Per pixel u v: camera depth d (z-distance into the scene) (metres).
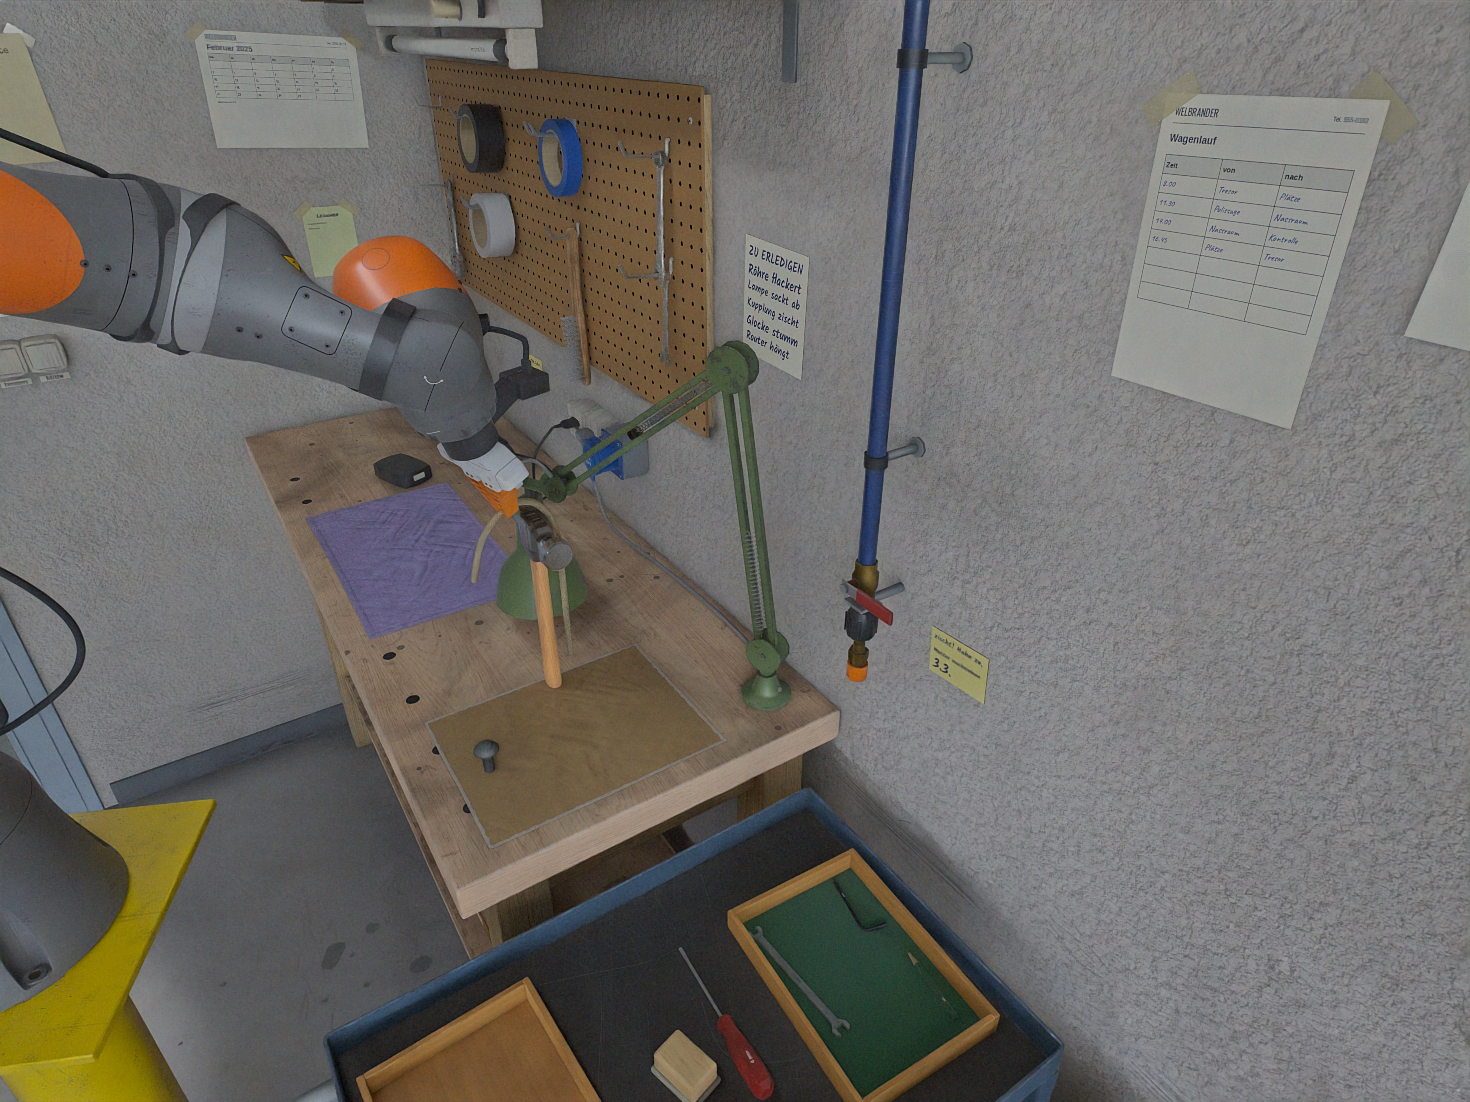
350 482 1.849
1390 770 0.641
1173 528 0.733
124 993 0.905
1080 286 0.743
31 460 1.863
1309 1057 0.765
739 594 1.403
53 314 0.694
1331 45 0.550
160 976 1.863
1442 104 0.513
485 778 1.124
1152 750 0.814
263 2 1.757
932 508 0.972
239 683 2.318
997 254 0.805
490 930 1.170
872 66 0.867
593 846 1.073
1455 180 0.518
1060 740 0.907
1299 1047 0.771
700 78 1.109
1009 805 1.002
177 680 2.226
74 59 1.640
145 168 1.764
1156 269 0.683
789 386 1.133
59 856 0.930
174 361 1.931
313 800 2.285
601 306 1.479
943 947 1.014
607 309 1.463
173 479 2.028
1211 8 0.601
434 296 0.851
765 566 1.159
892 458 0.943
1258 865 0.754
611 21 1.247
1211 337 0.662
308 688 2.433
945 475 0.940
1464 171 0.513
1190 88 0.626
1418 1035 0.679
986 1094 0.875
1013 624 0.917
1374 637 0.625
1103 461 0.772
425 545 1.623
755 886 1.086
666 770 1.139
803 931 1.026
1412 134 0.529
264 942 1.932
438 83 1.836
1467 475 0.553
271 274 0.764
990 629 0.948
